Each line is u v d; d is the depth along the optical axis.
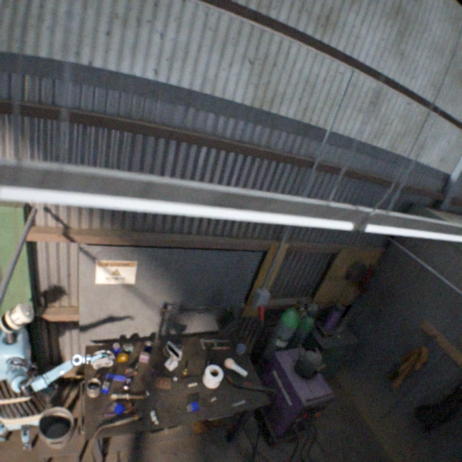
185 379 2.343
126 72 1.585
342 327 3.471
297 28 1.773
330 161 2.447
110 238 2.013
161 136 1.760
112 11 1.395
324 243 2.986
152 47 1.571
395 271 3.188
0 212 1.642
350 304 3.662
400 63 2.164
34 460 2.077
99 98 1.611
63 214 1.904
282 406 2.648
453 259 2.599
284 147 2.232
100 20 1.406
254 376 2.565
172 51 1.609
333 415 3.331
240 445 2.760
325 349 3.232
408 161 2.781
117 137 1.763
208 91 1.807
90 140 1.720
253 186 2.322
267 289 2.897
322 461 2.789
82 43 1.436
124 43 1.511
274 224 2.617
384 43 2.007
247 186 2.309
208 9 1.547
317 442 2.974
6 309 2.095
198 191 0.784
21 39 0.493
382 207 3.048
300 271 3.136
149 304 2.461
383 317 3.286
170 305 2.554
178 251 2.263
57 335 2.452
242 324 3.300
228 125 1.984
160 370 2.359
